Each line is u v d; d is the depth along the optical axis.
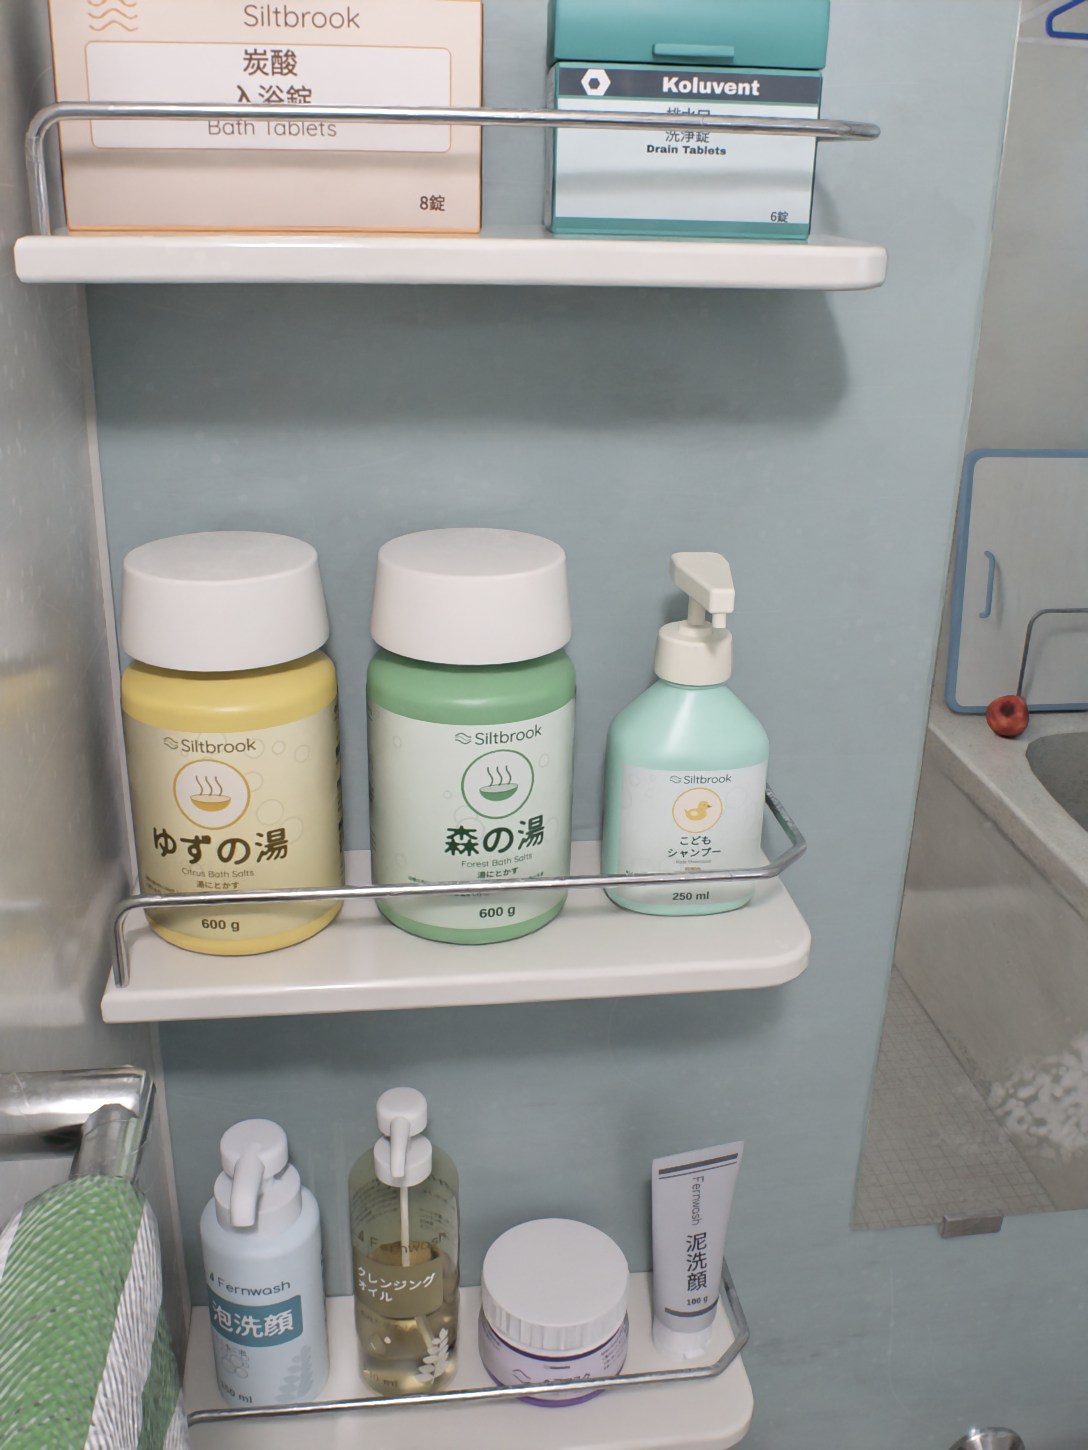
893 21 0.574
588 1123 0.779
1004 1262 0.869
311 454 0.613
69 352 0.557
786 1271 0.845
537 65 0.563
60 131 0.471
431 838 0.584
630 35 0.491
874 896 0.745
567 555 0.647
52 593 0.517
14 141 0.468
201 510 0.616
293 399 0.603
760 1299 0.852
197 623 0.534
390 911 0.614
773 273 0.487
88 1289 0.294
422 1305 0.703
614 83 0.497
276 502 0.619
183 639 0.537
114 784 0.636
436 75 0.480
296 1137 0.756
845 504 0.656
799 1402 0.894
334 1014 0.728
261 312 0.587
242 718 0.548
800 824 0.721
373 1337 0.715
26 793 0.468
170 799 0.563
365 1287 0.704
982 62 0.585
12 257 0.464
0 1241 0.320
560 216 0.514
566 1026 0.751
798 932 0.624
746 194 0.515
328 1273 0.797
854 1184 0.825
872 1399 0.903
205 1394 0.732
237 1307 0.687
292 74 0.473
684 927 0.626
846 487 0.653
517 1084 0.762
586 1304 0.719
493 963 0.594
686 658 0.596
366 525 0.629
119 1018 0.569
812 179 0.516
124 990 0.568
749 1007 0.763
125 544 0.617
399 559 0.565
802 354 0.625
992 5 0.577
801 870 0.732
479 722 0.561
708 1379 0.751
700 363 0.621
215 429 0.603
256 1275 0.677
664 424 0.629
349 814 0.684
